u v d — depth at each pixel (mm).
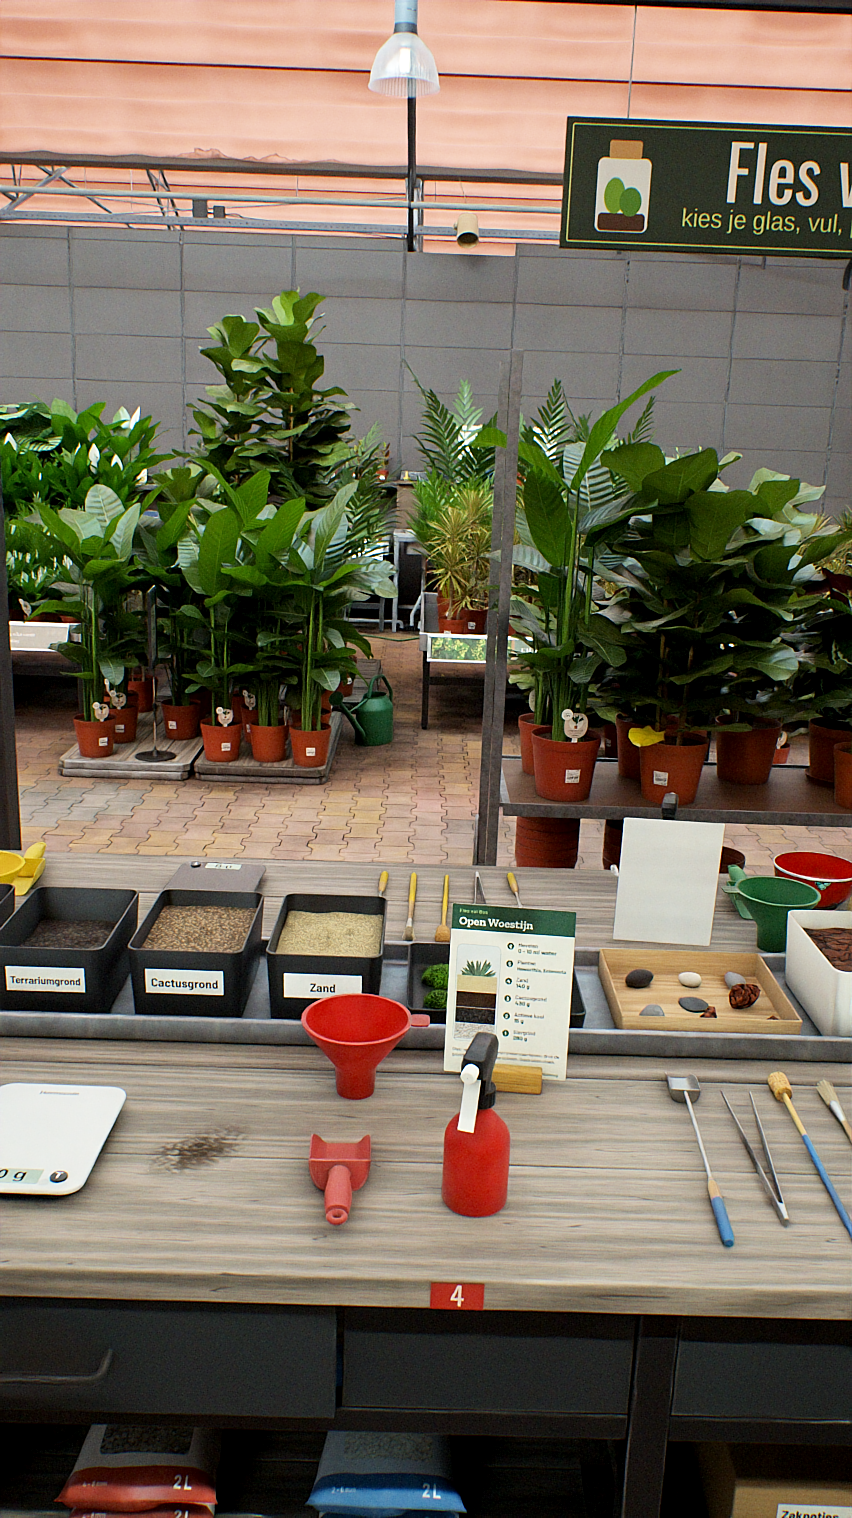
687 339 11020
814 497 3732
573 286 10902
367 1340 1186
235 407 7363
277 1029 1539
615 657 3264
